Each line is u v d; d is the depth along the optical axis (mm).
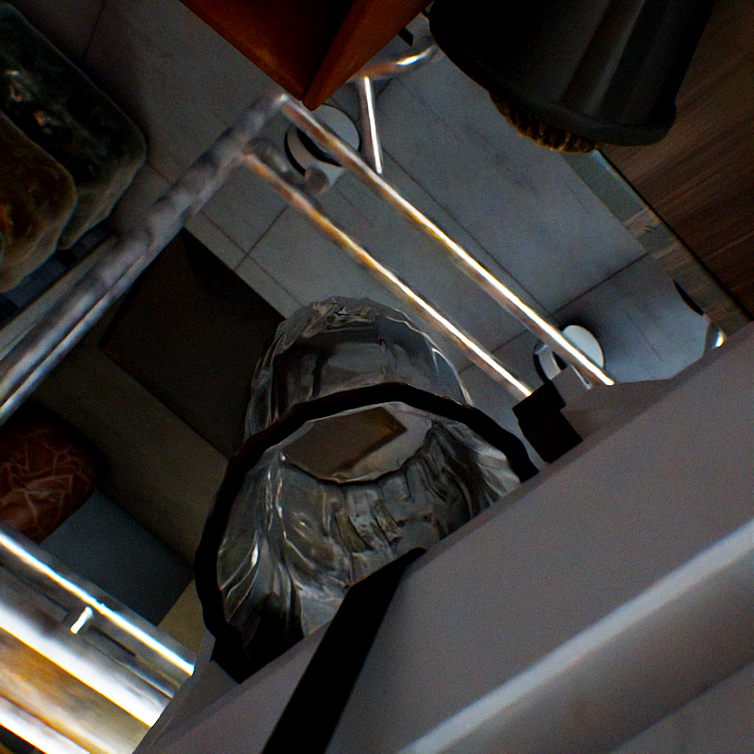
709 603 87
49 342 750
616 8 325
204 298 1901
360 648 108
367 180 1040
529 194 1323
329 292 1698
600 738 83
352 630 117
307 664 126
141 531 2979
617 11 326
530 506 118
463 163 1344
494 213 1379
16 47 1541
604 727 83
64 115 1546
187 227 1775
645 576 92
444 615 112
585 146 385
